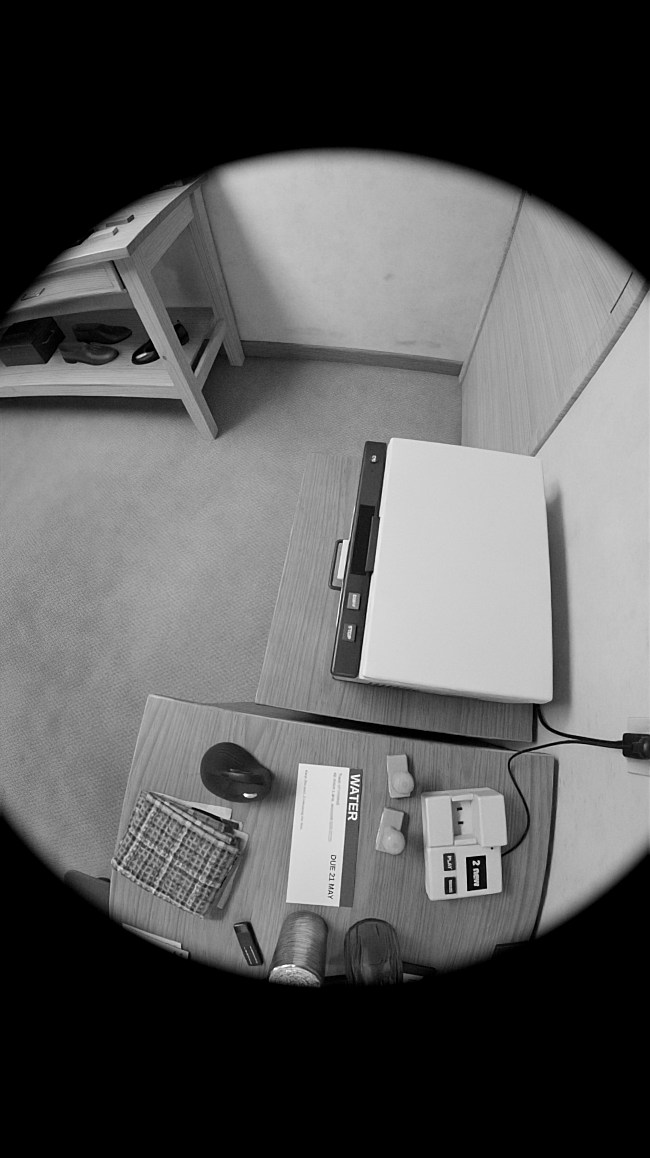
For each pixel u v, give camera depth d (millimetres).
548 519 738
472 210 1086
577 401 657
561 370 733
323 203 1145
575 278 666
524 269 976
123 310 1595
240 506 1546
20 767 1182
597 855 411
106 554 1477
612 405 543
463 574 564
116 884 482
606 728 467
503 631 533
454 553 576
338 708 654
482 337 1436
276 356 1844
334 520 783
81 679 1302
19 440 1707
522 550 577
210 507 1546
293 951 372
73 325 1455
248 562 1459
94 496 1575
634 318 475
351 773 545
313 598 725
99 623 1376
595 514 572
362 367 1816
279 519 1523
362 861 503
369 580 588
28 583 1435
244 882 492
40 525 1530
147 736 565
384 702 657
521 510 602
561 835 507
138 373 1432
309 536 771
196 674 1311
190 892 457
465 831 500
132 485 1590
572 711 557
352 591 577
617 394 529
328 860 502
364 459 663
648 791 361
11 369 1495
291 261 1376
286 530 1506
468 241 1199
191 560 1464
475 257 1251
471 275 1322
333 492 807
